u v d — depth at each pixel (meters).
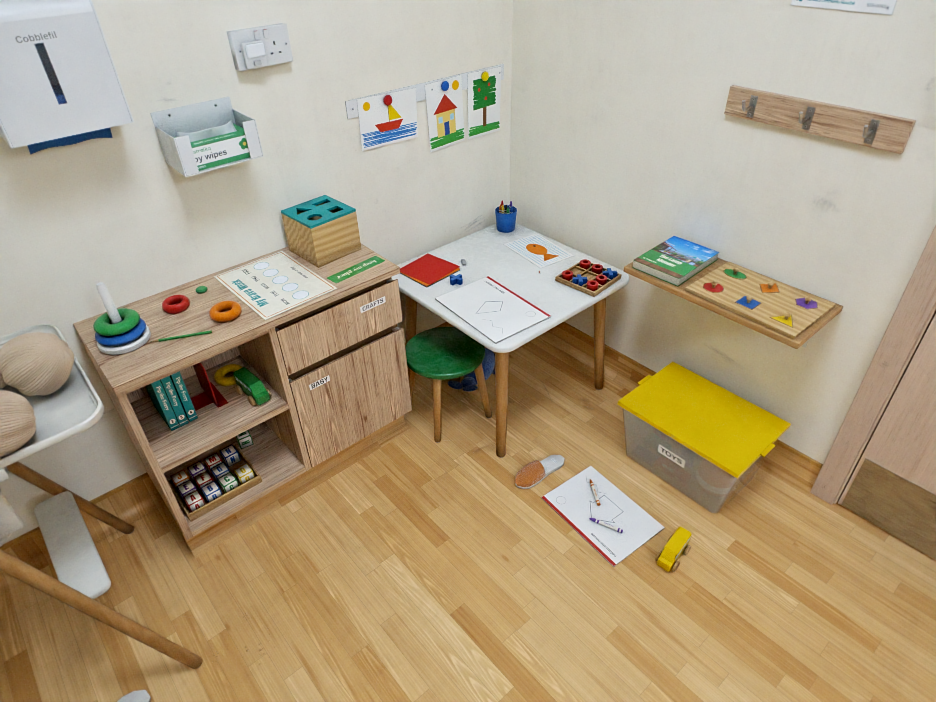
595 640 1.520
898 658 1.466
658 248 1.787
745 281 1.657
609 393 2.253
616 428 2.108
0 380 1.144
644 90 1.748
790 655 1.478
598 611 1.580
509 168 2.302
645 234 1.952
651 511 1.826
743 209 1.668
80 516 1.477
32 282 1.426
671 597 1.606
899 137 1.317
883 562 1.671
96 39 1.202
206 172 1.576
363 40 1.698
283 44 1.535
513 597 1.617
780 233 1.618
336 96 1.719
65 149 1.354
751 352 1.834
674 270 1.684
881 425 1.623
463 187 2.190
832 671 1.446
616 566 1.682
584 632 1.537
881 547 1.709
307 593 1.642
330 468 1.980
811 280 1.606
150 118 1.437
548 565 1.690
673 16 1.597
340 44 1.660
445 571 1.684
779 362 1.777
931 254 1.364
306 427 1.762
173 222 1.577
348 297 1.699
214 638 1.549
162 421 1.640
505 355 1.797
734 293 1.611
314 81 1.658
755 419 1.795
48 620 1.599
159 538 1.795
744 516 1.803
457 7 1.849
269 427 1.972
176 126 1.480
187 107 1.477
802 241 1.582
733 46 1.514
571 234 2.201
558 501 1.857
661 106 1.728
